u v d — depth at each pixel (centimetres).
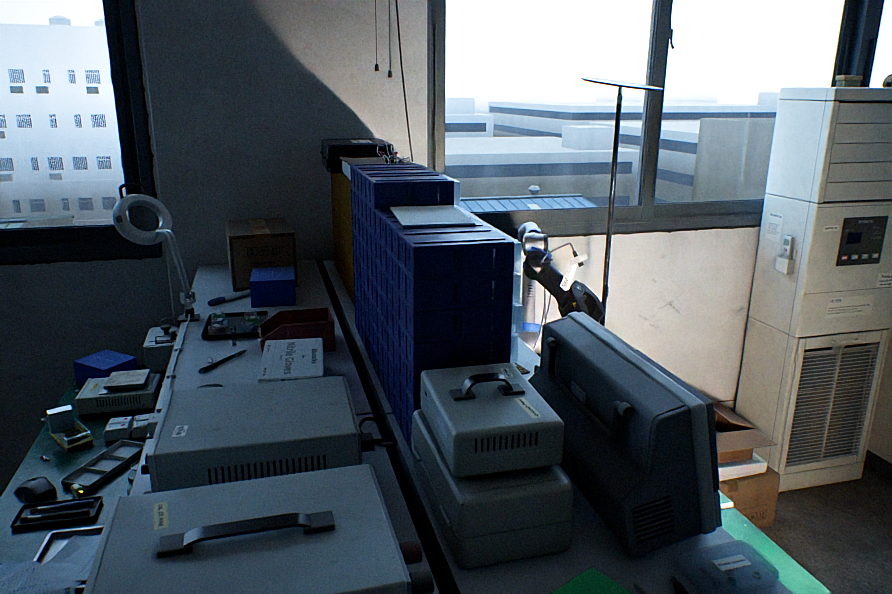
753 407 313.5
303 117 231.7
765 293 301.0
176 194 228.0
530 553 89.1
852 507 297.2
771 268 296.4
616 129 240.2
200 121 223.7
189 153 225.5
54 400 246.7
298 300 196.3
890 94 264.4
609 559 89.6
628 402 89.9
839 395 300.7
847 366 297.2
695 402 84.7
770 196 294.1
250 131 228.6
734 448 257.6
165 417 95.0
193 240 233.4
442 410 92.1
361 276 160.3
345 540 69.4
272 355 138.2
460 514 85.0
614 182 245.4
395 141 242.0
